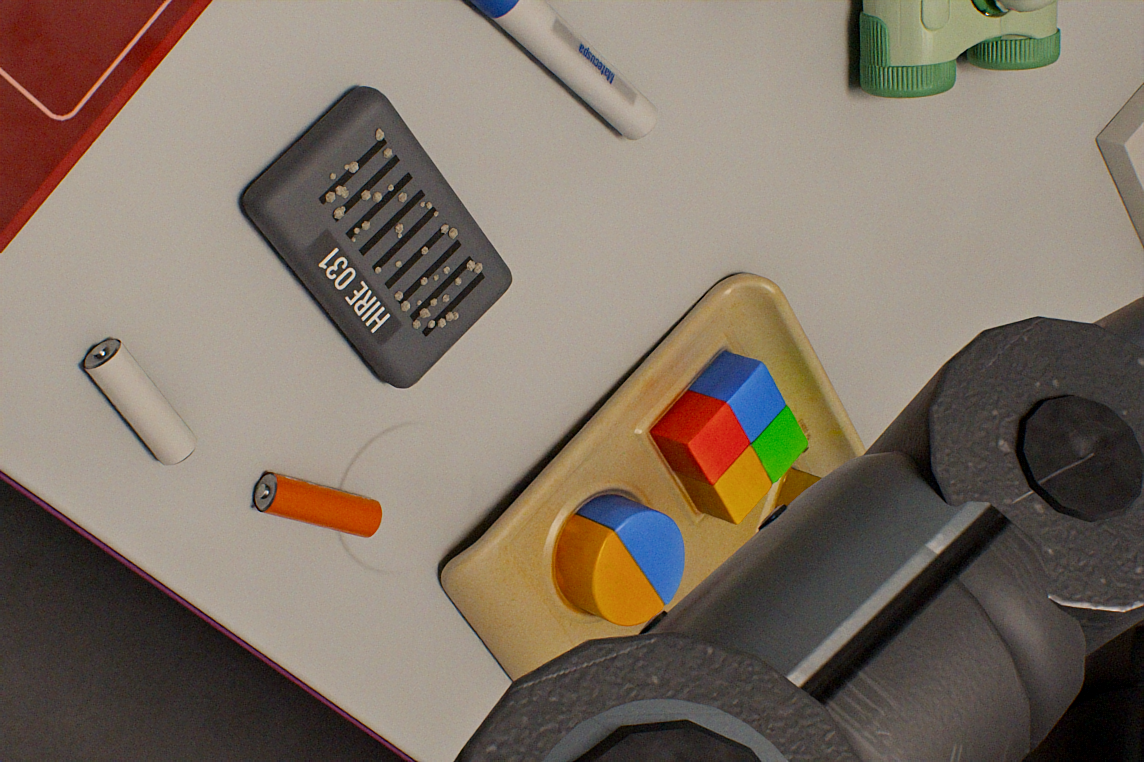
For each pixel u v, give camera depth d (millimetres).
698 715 92
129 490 648
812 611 98
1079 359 109
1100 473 105
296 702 1723
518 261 719
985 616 100
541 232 722
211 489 667
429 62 672
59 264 612
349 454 698
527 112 703
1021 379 107
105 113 602
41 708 1572
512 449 742
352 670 725
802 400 813
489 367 724
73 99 594
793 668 96
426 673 747
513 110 699
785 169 786
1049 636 101
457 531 737
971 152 850
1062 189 894
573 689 91
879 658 97
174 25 607
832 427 822
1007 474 104
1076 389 108
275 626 699
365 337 667
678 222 760
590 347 751
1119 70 895
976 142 850
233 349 657
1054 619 101
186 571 670
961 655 98
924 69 765
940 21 760
